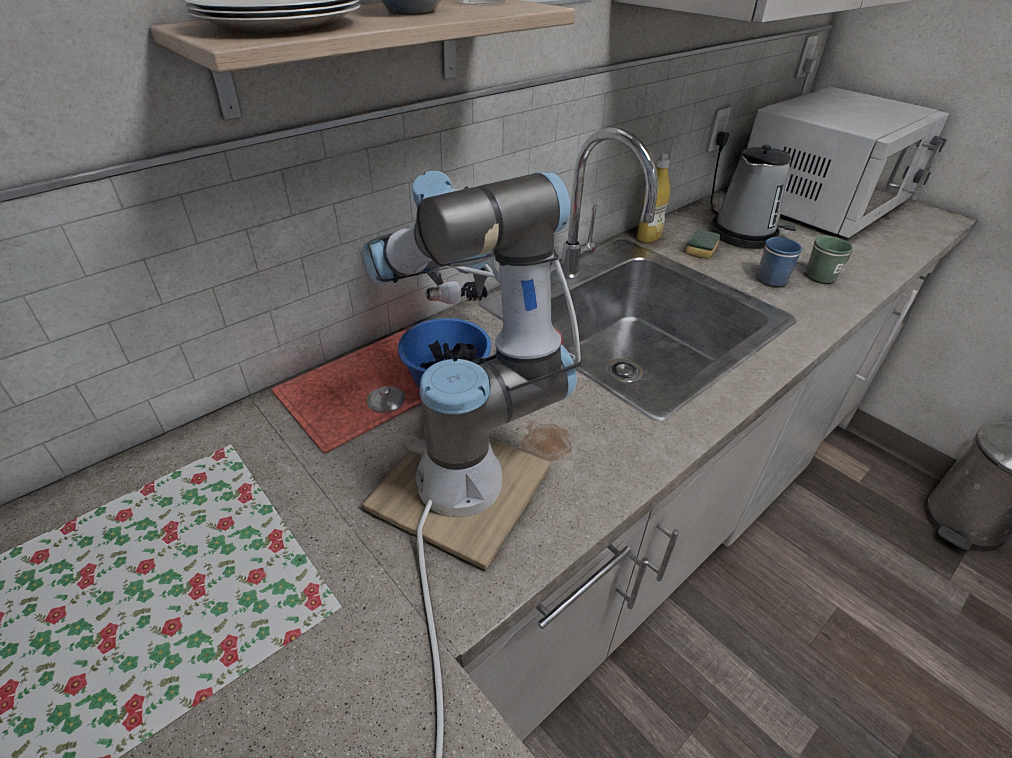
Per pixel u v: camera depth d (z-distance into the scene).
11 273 0.703
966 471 1.782
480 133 1.079
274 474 0.889
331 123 0.878
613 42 1.196
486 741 0.608
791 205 1.608
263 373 1.025
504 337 0.762
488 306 1.259
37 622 0.697
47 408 0.810
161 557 0.772
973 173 1.644
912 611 1.680
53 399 0.810
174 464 0.902
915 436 2.090
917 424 2.067
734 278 1.378
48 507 0.833
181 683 0.646
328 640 0.690
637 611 1.386
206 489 0.863
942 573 1.778
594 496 0.865
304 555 0.779
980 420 1.899
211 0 0.665
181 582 0.744
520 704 1.111
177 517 0.823
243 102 0.790
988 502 1.735
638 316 1.534
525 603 0.734
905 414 2.086
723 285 1.344
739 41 1.480
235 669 0.660
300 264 0.967
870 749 1.396
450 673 0.662
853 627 1.642
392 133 0.958
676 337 1.469
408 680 0.655
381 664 0.669
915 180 1.671
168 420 0.947
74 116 0.674
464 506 0.803
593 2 1.108
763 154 1.413
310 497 0.856
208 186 0.809
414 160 1.013
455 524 0.806
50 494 0.851
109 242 0.760
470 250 0.635
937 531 1.901
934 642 1.607
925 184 1.747
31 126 0.652
